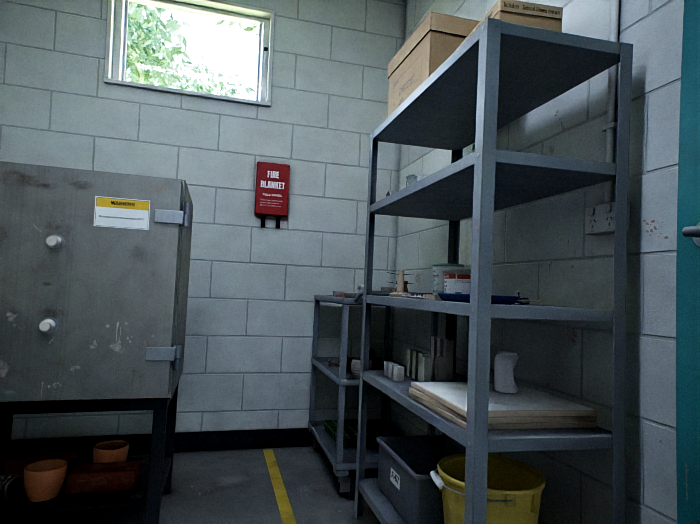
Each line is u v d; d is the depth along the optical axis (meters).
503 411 1.196
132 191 1.507
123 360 1.483
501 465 1.471
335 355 2.815
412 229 2.697
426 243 2.504
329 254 2.828
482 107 1.145
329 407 2.795
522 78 1.391
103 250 1.480
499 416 1.192
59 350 1.442
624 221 1.226
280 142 2.779
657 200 1.205
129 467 1.768
